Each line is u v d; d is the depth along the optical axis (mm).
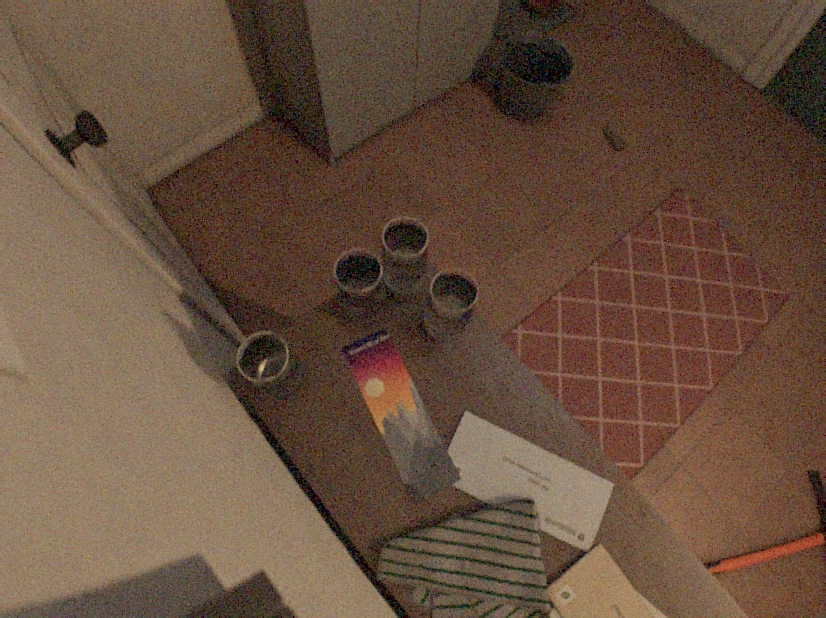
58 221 405
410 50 1500
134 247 661
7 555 118
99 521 177
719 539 1357
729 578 1317
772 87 1991
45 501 153
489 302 1596
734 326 1600
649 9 2197
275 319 1543
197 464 335
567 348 1545
